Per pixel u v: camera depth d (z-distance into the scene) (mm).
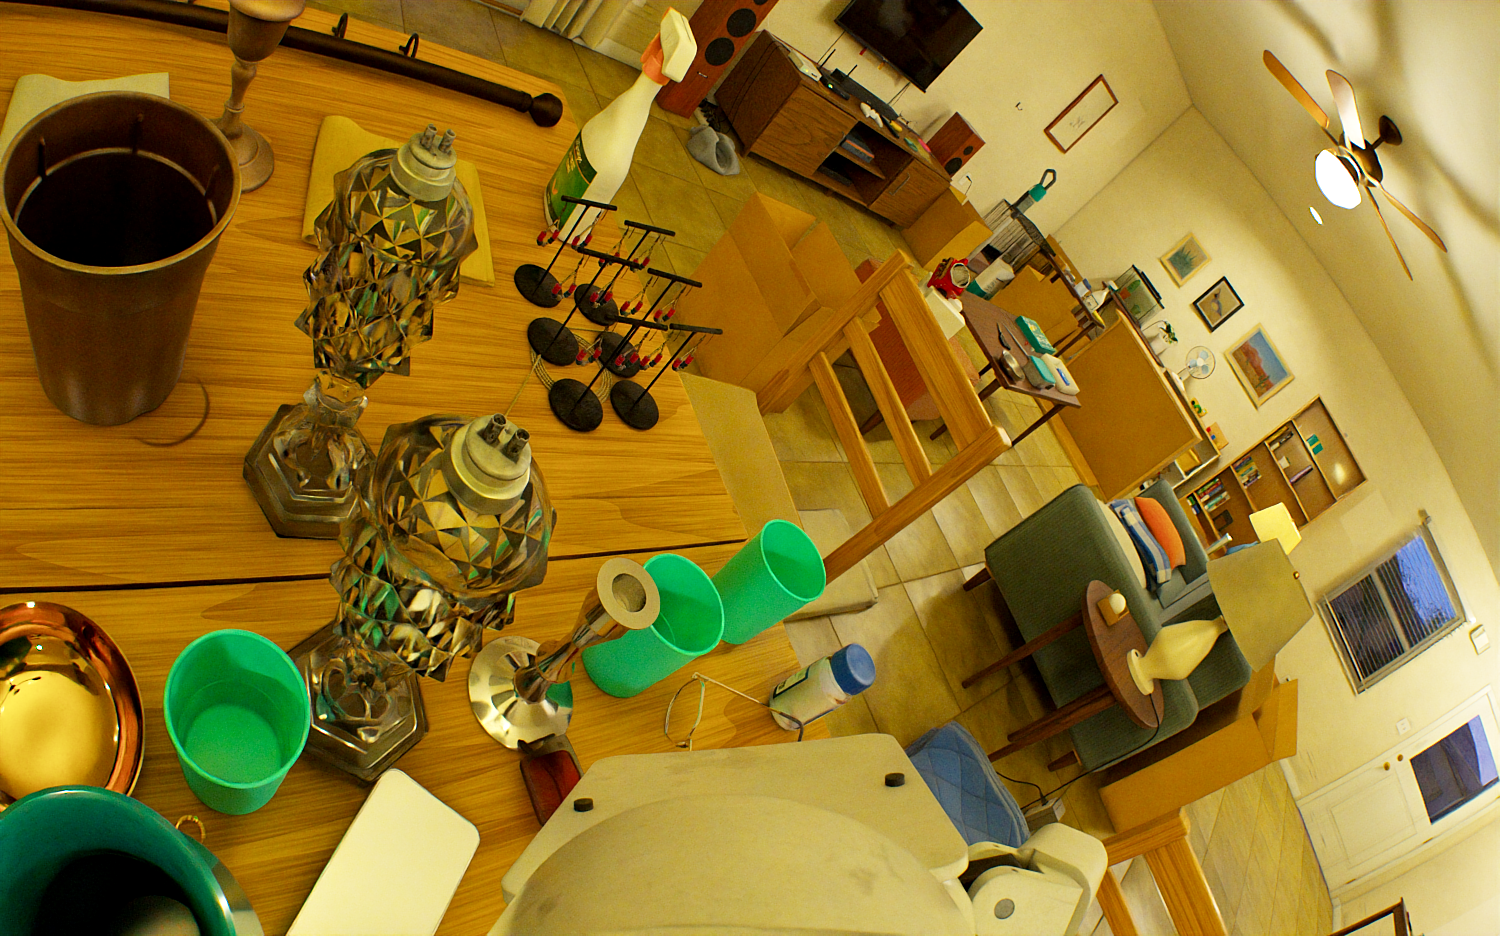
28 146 254
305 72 660
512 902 75
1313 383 4904
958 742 1815
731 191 3196
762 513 1215
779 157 3573
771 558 664
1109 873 888
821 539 2108
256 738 345
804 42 3612
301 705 304
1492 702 3585
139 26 513
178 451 393
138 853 147
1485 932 2484
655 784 153
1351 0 1647
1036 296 4514
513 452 240
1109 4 4086
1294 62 2586
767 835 72
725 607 624
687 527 694
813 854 69
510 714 463
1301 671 4918
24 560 283
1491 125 1251
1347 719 4573
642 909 56
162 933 246
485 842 410
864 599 2086
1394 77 1716
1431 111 1595
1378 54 1724
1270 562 1535
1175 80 5104
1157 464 4423
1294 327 5007
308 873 327
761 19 3004
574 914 57
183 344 385
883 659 2064
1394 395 4379
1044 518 2333
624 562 406
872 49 3675
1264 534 3309
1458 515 3955
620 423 711
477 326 649
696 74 3142
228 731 335
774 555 662
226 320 465
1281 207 4957
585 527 610
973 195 5524
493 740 454
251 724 347
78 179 314
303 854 331
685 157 3082
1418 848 3899
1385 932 3508
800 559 651
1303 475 4869
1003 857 117
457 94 833
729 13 2911
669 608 558
